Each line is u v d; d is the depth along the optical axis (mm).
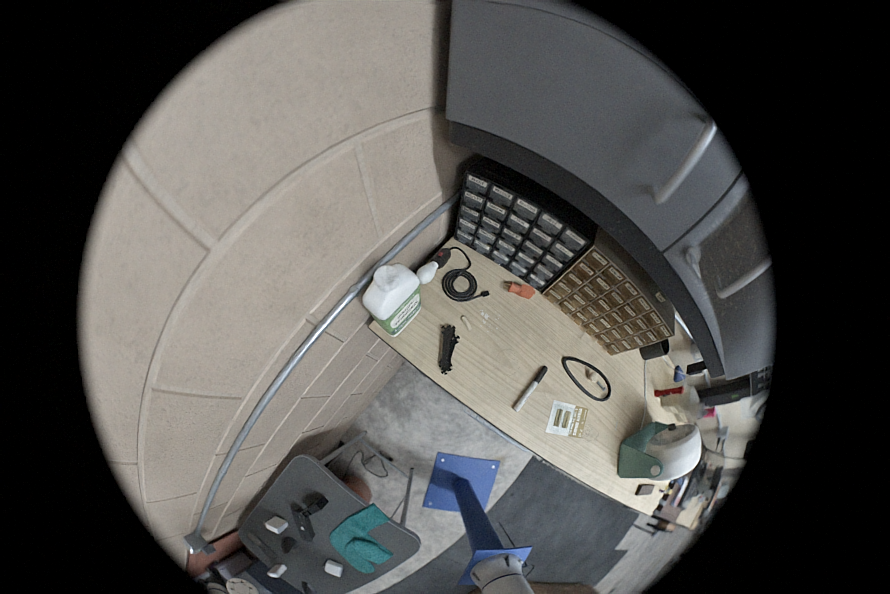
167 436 105
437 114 232
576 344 483
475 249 566
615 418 407
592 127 108
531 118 147
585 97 82
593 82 60
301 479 512
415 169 304
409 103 183
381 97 150
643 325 314
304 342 349
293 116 104
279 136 110
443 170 368
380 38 71
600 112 86
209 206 97
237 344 212
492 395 445
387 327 406
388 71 121
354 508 489
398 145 235
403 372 1484
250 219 148
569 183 190
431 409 1399
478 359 473
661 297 245
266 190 141
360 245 333
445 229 592
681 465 140
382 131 198
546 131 150
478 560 392
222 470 240
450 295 525
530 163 205
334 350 487
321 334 364
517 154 205
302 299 291
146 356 76
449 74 140
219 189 96
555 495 1113
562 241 360
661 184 90
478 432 1341
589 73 53
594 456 376
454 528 1069
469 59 108
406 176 301
